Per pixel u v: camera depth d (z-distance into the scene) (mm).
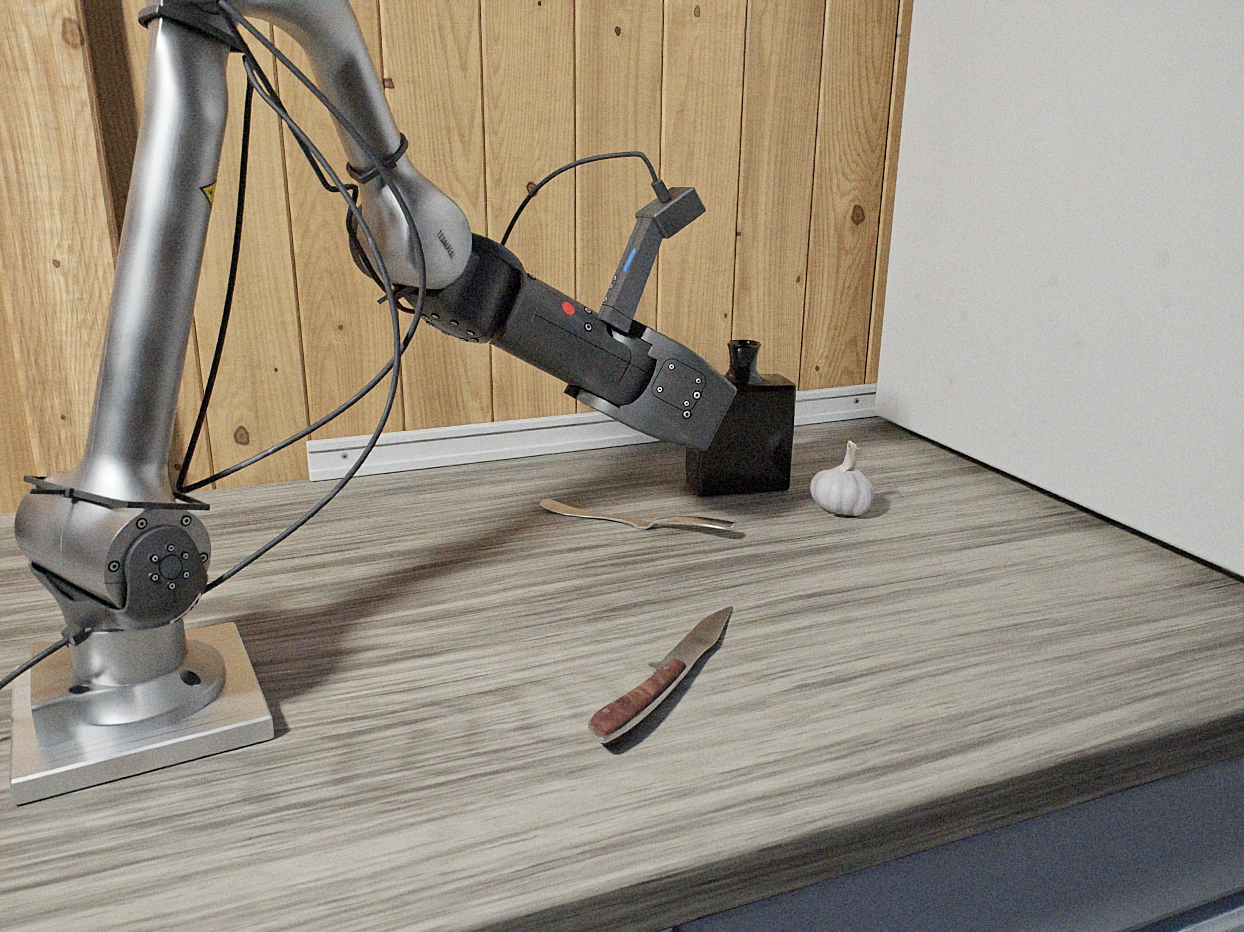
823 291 1240
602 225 1108
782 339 1238
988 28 1011
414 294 774
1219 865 762
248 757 608
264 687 682
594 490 1045
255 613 783
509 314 809
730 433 1011
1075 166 931
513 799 573
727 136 1130
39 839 538
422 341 1074
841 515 977
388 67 979
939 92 1087
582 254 1110
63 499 590
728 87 1113
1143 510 905
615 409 851
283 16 605
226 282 984
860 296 1262
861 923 629
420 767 600
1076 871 696
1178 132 831
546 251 1094
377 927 482
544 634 755
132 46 896
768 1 1100
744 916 588
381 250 725
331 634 752
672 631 761
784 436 1026
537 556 888
